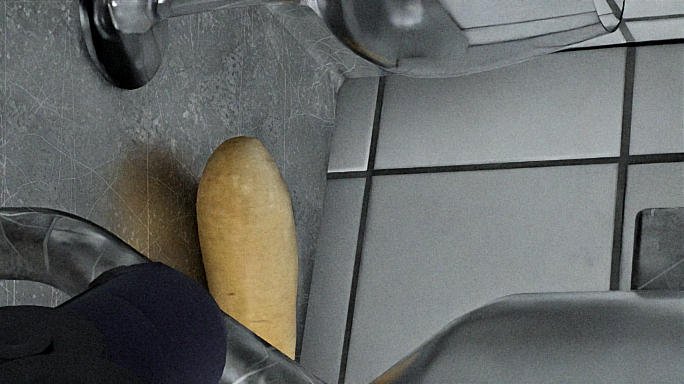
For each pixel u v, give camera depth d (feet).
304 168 2.871
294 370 0.953
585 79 2.896
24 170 2.107
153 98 2.412
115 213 2.303
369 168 3.021
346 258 2.957
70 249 0.937
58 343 0.346
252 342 0.950
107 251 0.941
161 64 2.438
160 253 2.411
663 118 2.801
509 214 2.849
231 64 2.640
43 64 2.156
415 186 2.954
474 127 2.953
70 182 2.203
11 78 2.089
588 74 2.897
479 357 0.981
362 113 3.073
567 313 1.029
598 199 2.788
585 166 2.825
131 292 0.371
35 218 0.949
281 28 2.813
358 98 3.091
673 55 2.843
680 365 0.916
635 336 0.964
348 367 2.861
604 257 2.739
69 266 0.937
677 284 1.188
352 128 3.068
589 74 2.896
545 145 2.875
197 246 2.513
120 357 0.354
